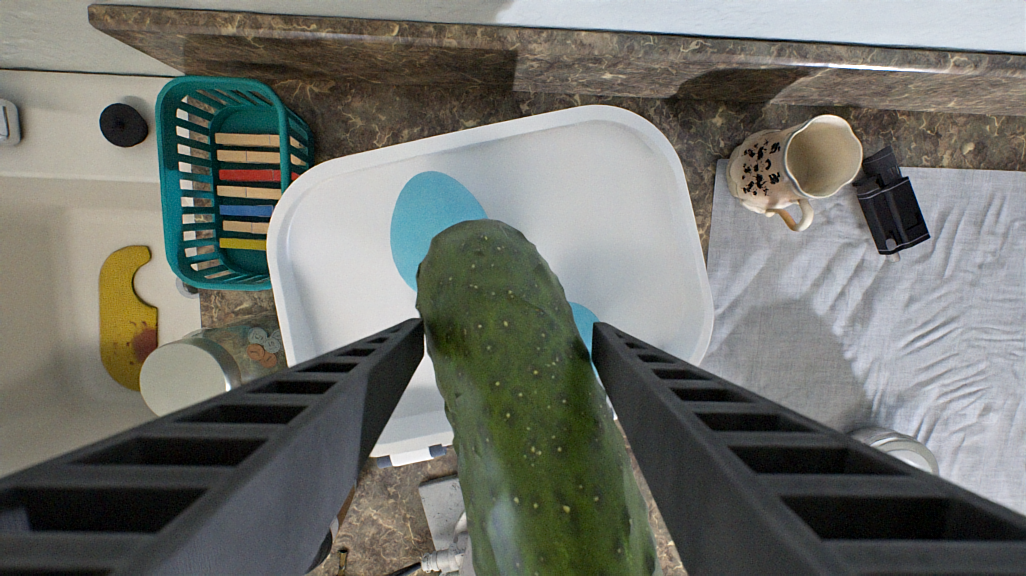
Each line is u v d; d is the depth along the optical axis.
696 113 0.437
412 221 0.210
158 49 0.358
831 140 0.374
